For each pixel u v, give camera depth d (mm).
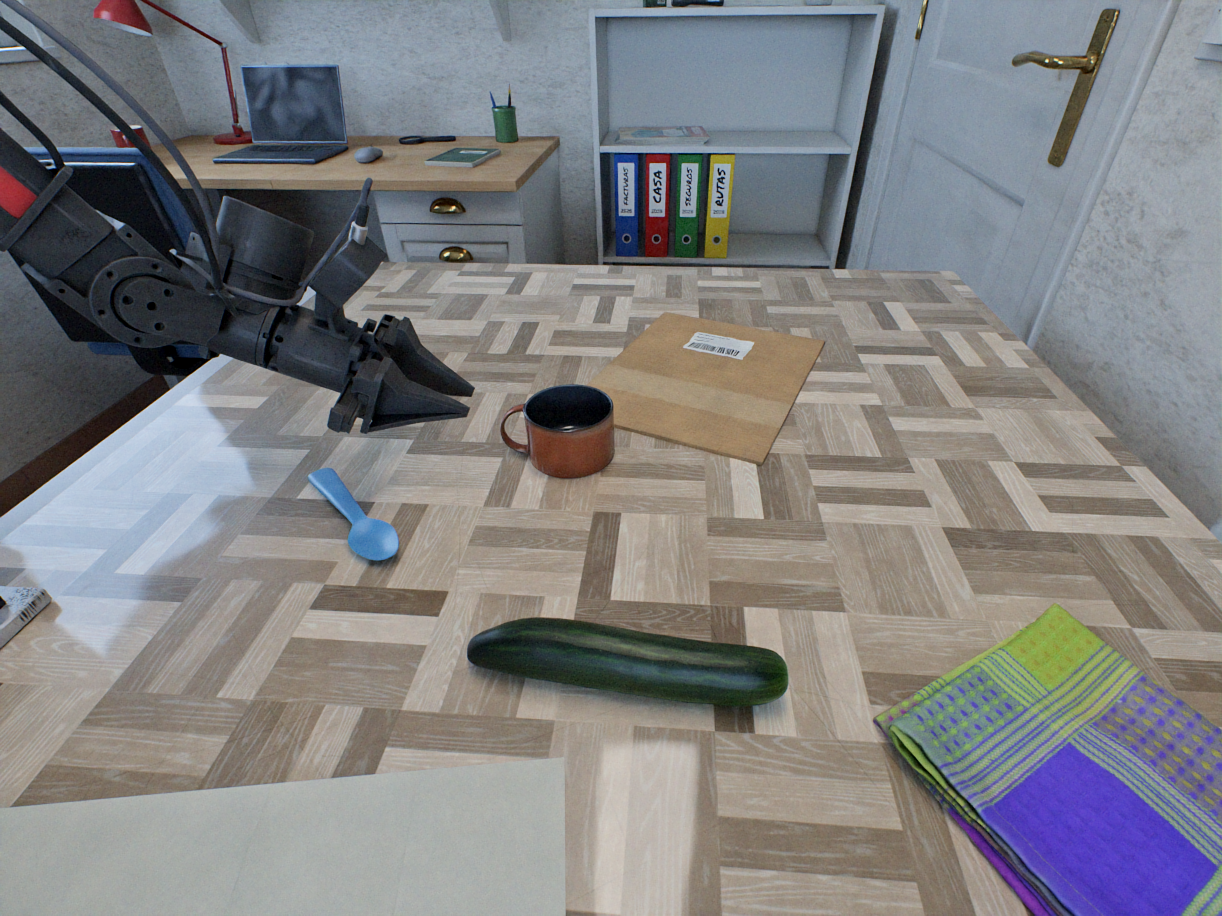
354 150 1987
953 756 330
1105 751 335
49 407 1802
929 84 1430
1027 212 1001
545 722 366
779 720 366
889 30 1726
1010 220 1064
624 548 482
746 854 308
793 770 342
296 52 2090
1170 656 398
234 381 703
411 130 2205
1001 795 317
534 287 927
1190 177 679
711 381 684
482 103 2135
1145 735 342
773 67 1986
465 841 314
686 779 338
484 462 574
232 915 290
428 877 301
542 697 379
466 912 290
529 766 345
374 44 2057
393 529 491
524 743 356
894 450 583
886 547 480
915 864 304
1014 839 294
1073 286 873
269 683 389
